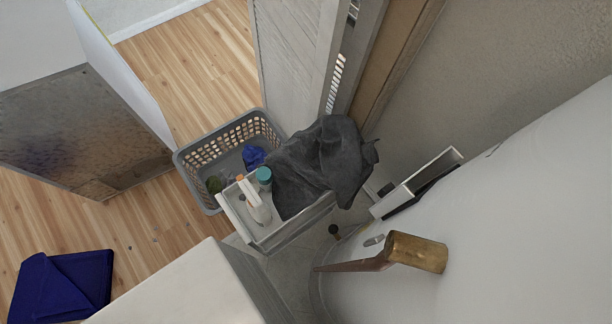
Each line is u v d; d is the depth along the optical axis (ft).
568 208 0.570
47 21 2.881
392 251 0.956
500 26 1.901
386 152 4.011
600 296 0.470
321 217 4.859
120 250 4.785
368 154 2.680
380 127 3.781
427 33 2.361
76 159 3.797
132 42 6.291
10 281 4.539
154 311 1.848
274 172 2.761
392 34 2.281
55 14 2.918
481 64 2.156
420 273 1.121
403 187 1.552
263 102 5.151
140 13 6.086
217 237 4.940
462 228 0.924
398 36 2.242
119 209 5.019
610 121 0.573
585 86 1.702
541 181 0.675
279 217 2.758
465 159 2.837
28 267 4.343
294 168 2.688
